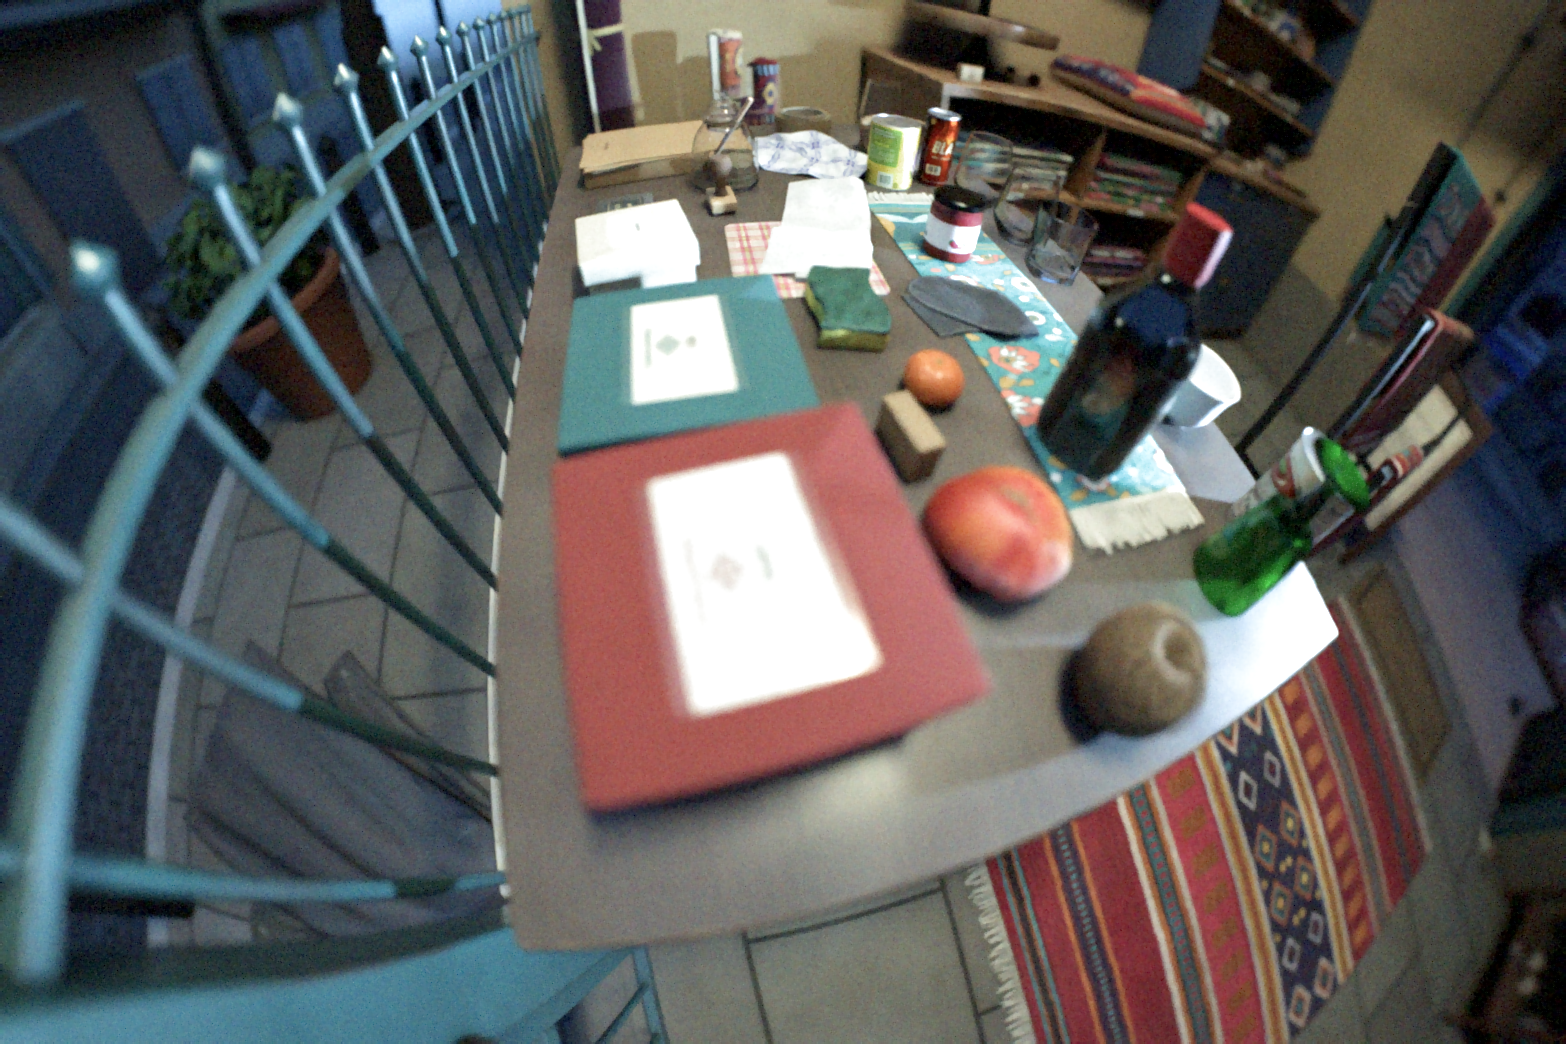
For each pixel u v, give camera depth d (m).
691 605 0.227
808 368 0.452
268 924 0.625
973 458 0.396
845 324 0.448
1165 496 0.373
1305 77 0.897
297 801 0.815
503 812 0.250
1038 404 0.430
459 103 0.505
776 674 0.210
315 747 0.908
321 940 0.167
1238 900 0.679
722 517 0.253
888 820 0.253
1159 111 0.913
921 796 0.260
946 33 1.083
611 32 0.883
